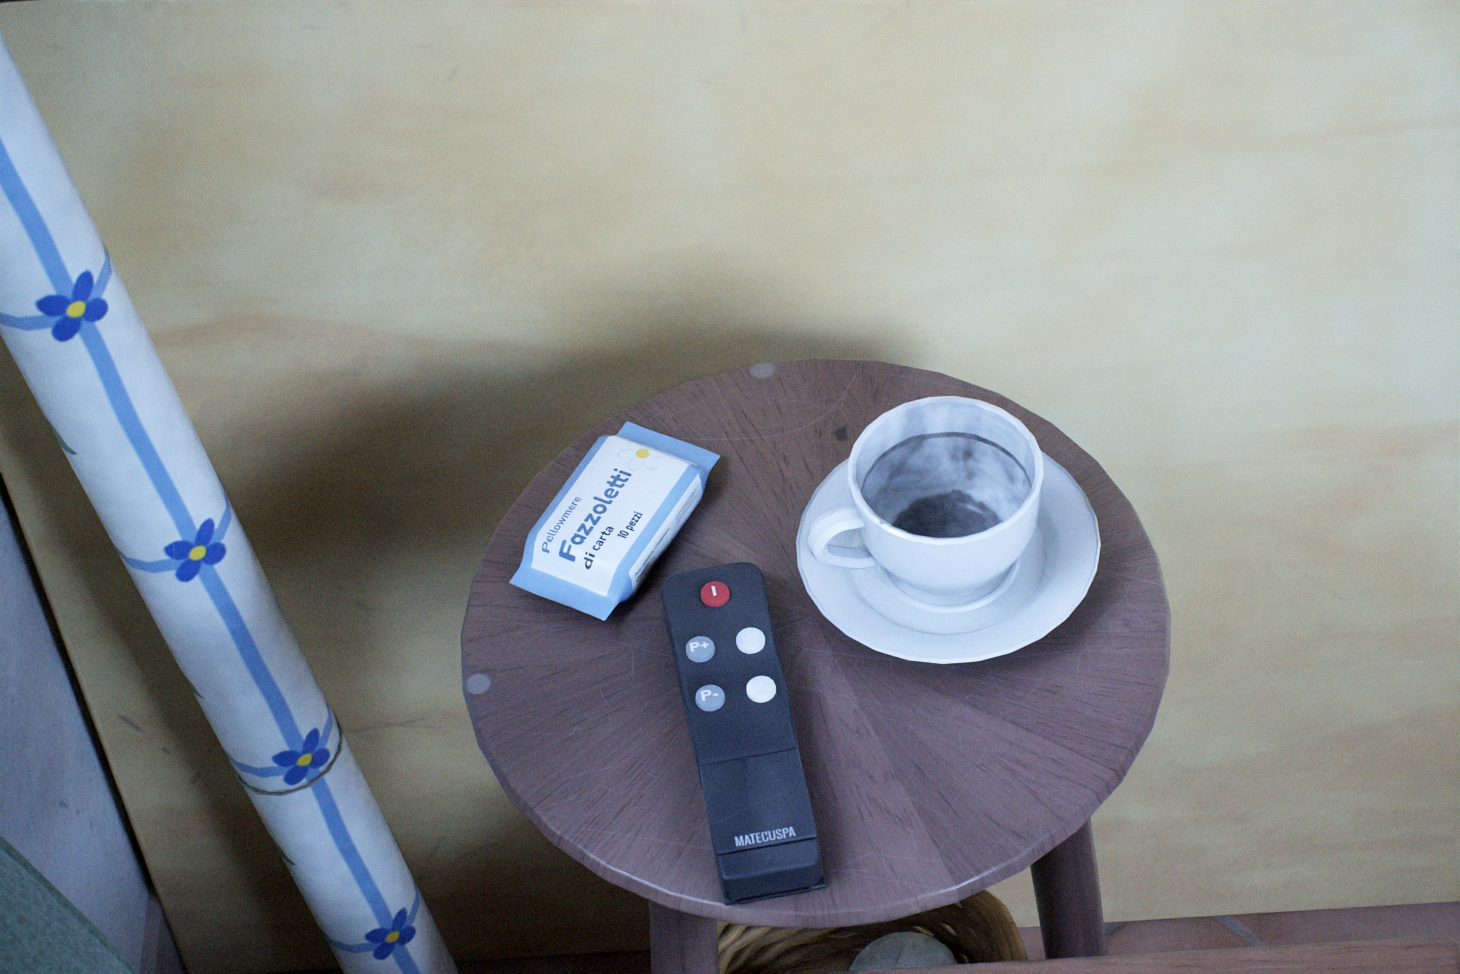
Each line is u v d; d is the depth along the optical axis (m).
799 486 1.555
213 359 1.660
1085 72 1.528
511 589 1.525
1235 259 1.627
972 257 1.620
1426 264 1.634
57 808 1.843
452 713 1.895
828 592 1.490
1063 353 1.676
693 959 1.537
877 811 1.431
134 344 1.527
